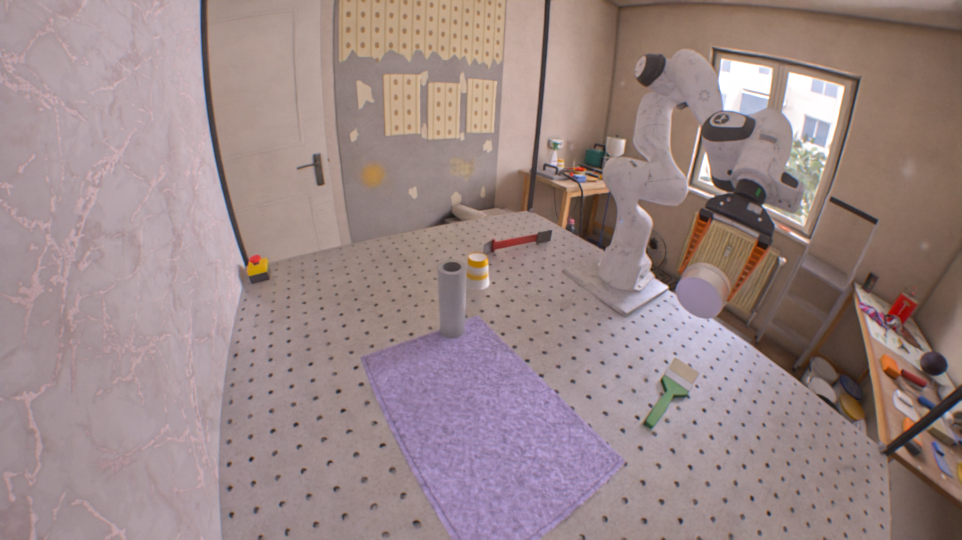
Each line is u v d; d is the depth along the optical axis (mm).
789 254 1512
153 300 311
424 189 2078
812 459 318
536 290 877
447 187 2168
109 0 130
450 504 367
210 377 445
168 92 363
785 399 471
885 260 831
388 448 446
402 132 1789
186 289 436
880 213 823
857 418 768
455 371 603
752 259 320
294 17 985
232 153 1164
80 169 155
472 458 438
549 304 820
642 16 1913
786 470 323
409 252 1048
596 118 2617
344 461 413
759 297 1794
